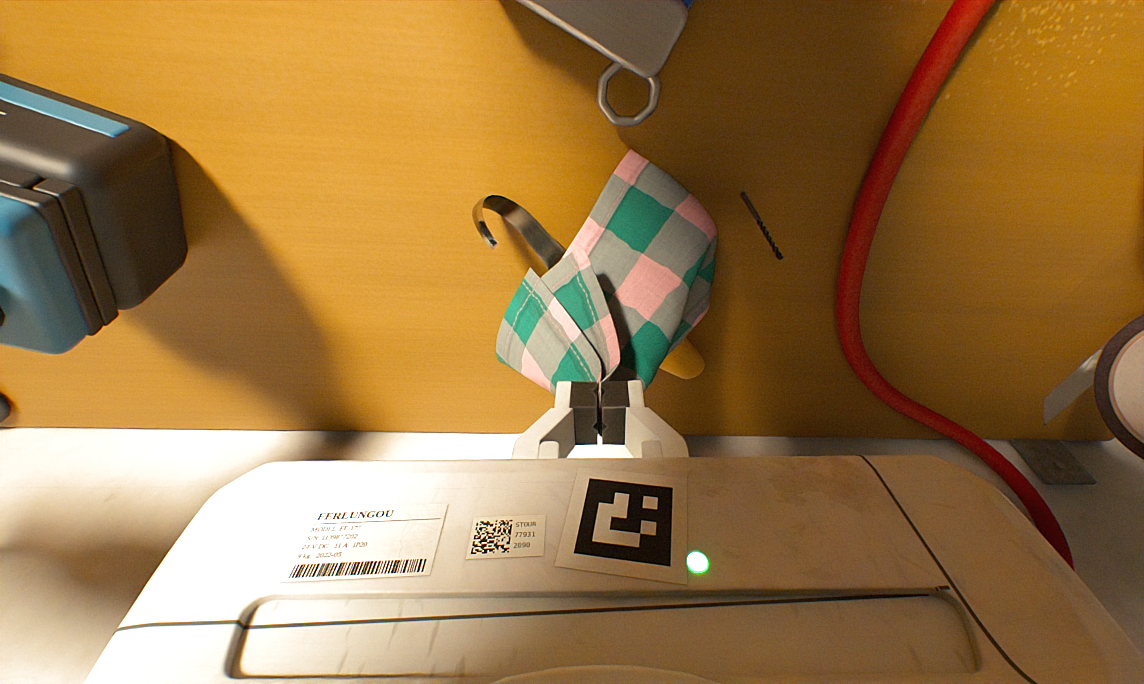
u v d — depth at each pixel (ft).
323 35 0.573
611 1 0.499
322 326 0.891
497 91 0.623
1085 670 0.257
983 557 0.331
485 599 0.321
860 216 0.736
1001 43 0.605
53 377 0.959
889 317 0.926
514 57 0.596
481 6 0.559
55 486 0.992
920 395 1.100
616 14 0.507
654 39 0.524
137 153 0.590
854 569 0.327
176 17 0.556
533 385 1.028
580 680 0.233
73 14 0.550
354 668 0.286
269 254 0.780
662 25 0.516
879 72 0.623
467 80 0.612
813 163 0.705
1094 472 1.213
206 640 0.293
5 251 0.476
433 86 0.616
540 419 0.498
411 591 0.318
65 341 0.574
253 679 0.275
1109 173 0.733
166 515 0.965
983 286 0.880
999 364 1.034
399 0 0.552
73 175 0.529
